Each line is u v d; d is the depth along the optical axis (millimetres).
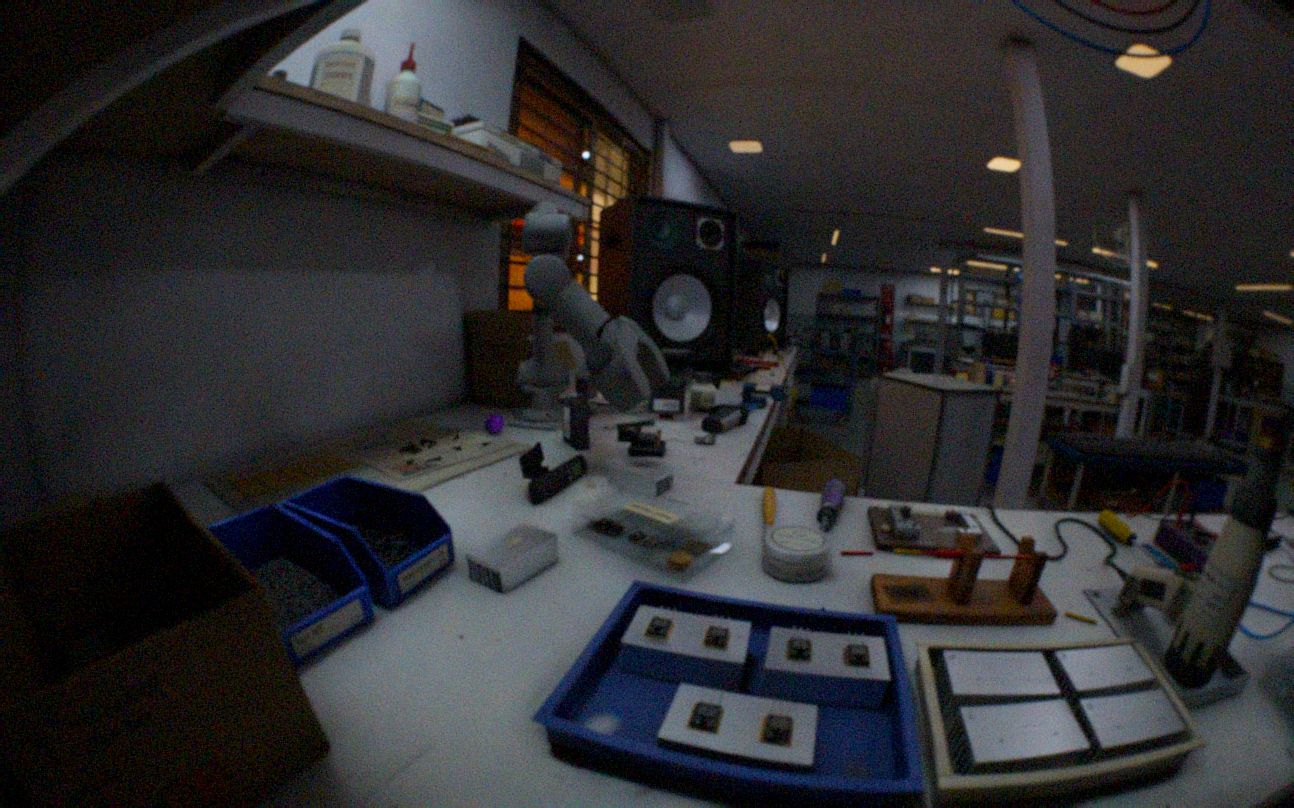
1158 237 2544
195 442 556
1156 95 926
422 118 729
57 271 262
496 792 202
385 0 730
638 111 2287
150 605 229
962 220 4043
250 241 623
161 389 486
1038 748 169
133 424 433
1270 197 898
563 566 479
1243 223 1388
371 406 979
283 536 386
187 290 515
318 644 281
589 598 423
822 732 253
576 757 238
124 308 400
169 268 472
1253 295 2633
